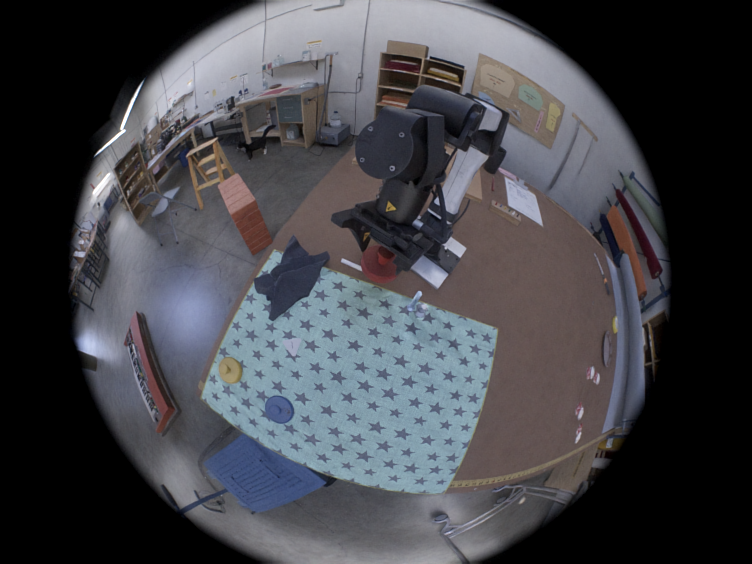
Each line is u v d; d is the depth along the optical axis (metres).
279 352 0.491
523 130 1.644
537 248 0.721
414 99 0.179
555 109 0.975
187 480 0.469
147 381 0.834
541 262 0.688
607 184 1.126
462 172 0.409
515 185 0.926
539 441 0.363
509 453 0.365
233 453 0.796
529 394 0.455
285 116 2.076
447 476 0.351
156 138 2.526
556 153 1.594
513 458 0.351
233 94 2.129
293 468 0.829
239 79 1.799
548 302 0.604
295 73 1.855
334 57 1.575
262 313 0.533
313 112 2.177
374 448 0.397
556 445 0.326
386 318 0.552
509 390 0.466
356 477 0.354
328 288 0.580
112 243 1.659
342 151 2.467
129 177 1.080
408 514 0.762
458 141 0.187
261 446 0.871
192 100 1.913
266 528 0.443
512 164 2.179
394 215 0.254
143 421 0.616
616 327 0.538
